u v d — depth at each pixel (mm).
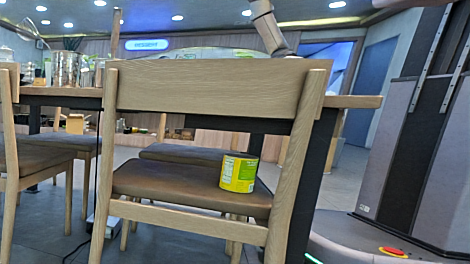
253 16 1120
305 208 653
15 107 4958
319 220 996
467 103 787
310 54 8122
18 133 4547
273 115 518
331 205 1819
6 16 6251
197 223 631
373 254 787
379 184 978
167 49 6850
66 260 1037
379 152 985
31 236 1205
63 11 5699
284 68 502
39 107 1692
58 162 1028
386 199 953
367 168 1021
